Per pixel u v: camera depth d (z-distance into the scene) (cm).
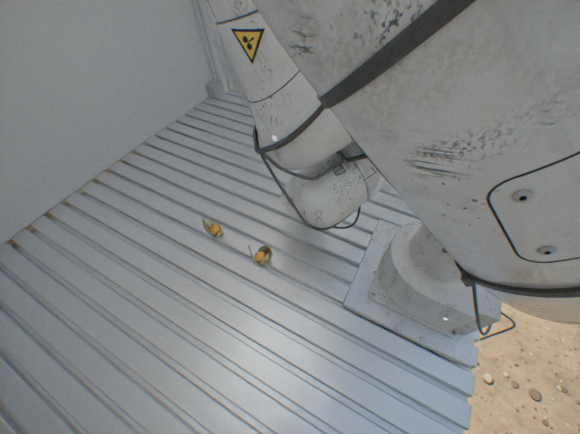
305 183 27.3
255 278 40.9
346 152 29.2
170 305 38.6
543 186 7.2
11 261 43.8
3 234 45.5
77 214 49.8
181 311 38.0
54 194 50.4
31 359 34.4
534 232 8.5
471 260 11.6
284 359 34.0
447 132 7.0
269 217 48.2
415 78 6.3
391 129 7.8
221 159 59.0
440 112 6.7
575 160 6.5
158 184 54.2
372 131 8.4
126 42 51.5
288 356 34.1
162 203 51.0
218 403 31.2
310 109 19.8
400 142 8.0
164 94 63.4
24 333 36.6
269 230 46.4
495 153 7.0
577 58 5.2
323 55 7.0
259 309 38.0
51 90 44.0
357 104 7.8
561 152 6.5
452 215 9.6
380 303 36.5
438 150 7.6
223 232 46.4
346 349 34.5
